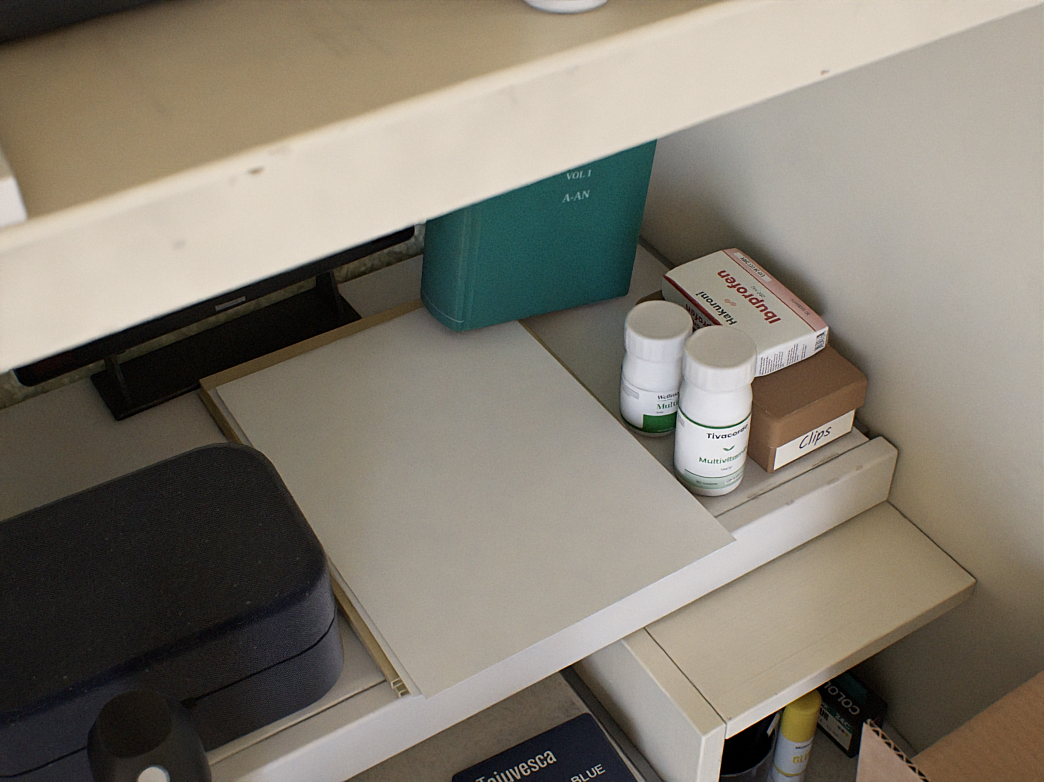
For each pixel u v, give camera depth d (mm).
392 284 1018
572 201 916
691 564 812
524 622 753
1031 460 770
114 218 374
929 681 943
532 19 445
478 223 887
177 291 400
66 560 694
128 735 585
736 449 817
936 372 816
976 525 835
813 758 985
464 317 930
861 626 828
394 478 841
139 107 408
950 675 918
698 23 449
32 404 925
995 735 699
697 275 899
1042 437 755
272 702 710
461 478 840
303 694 719
